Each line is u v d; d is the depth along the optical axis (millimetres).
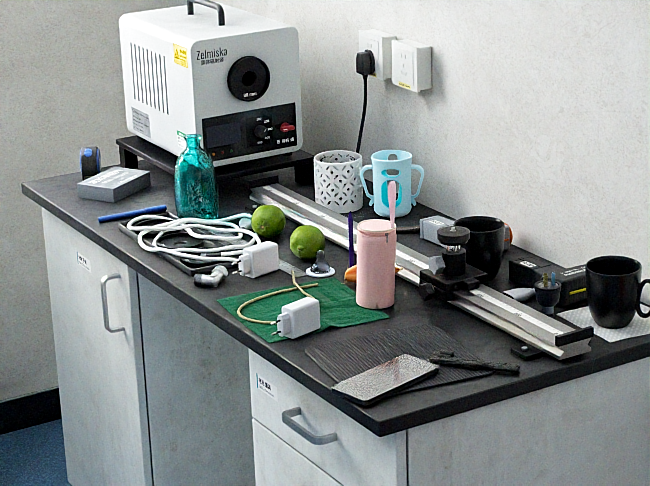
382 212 3066
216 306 2668
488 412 2348
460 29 2923
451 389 2327
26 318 4028
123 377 3177
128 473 3262
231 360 3217
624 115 2575
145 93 3312
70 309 3371
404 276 2735
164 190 3290
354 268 2725
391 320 2584
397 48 3049
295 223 3062
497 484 2396
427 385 2334
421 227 2947
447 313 2605
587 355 2426
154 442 3176
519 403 2375
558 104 2717
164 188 3303
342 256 2878
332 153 3160
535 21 2727
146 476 3190
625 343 2464
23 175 3919
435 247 2907
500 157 2894
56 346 3499
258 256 2780
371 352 2455
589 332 2408
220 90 3140
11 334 4018
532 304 2629
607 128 2618
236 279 2786
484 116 2912
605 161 2639
